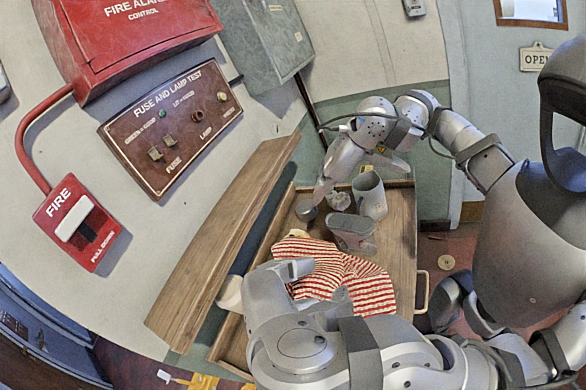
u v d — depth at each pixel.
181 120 0.402
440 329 0.736
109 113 0.283
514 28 0.502
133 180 0.329
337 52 0.826
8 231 0.124
